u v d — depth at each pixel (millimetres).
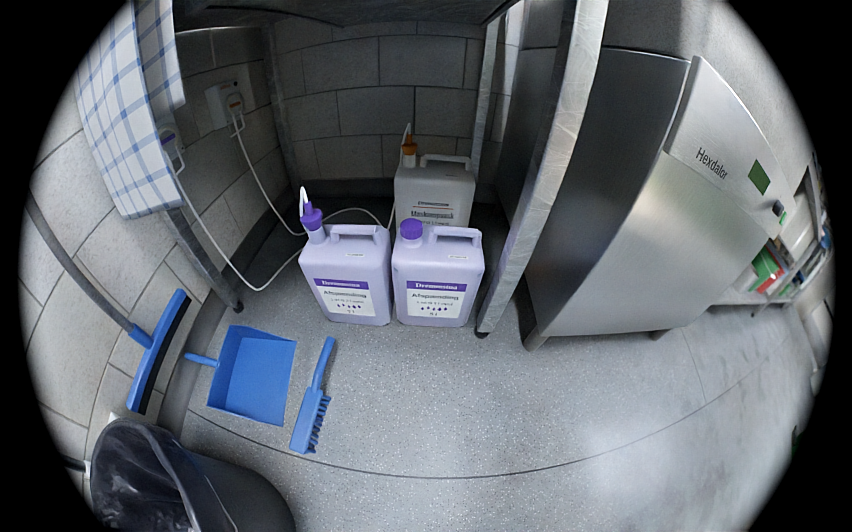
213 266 495
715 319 645
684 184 179
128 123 85
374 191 1039
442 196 650
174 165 343
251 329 531
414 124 802
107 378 159
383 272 493
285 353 557
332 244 486
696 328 621
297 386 506
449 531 309
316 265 457
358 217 950
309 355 564
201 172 449
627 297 368
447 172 651
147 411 250
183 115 312
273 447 395
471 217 977
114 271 211
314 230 454
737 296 496
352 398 504
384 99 721
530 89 493
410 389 529
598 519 276
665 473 300
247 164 649
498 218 986
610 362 564
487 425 474
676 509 201
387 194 1051
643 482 307
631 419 440
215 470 206
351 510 330
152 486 123
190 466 142
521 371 562
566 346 606
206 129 414
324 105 723
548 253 473
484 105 666
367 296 527
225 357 477
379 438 448
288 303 664
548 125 231
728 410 341
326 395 502
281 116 676
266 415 441
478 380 548
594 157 293
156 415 275
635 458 363
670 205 208
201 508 101
